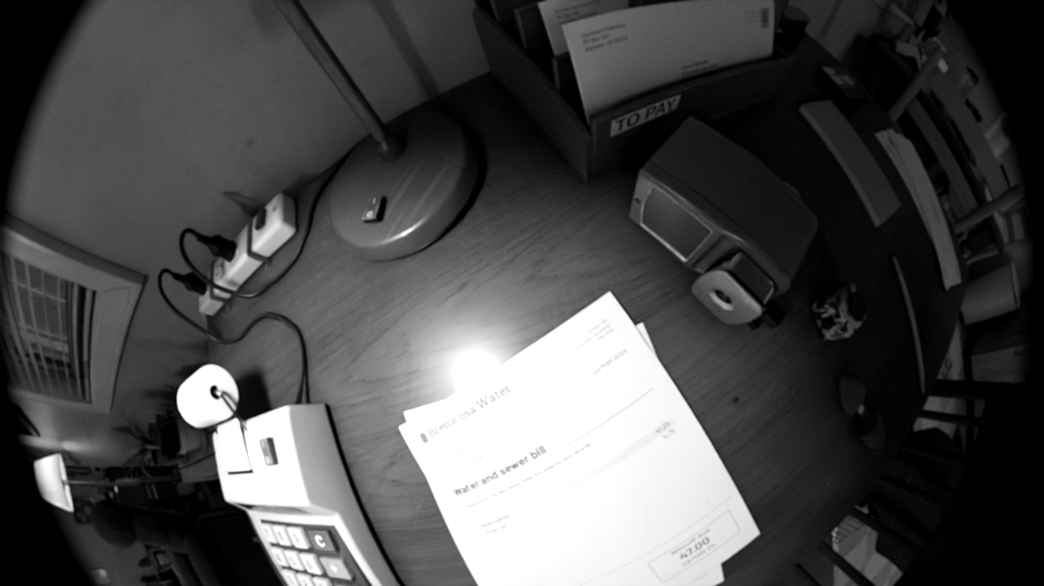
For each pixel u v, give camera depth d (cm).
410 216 20.8
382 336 21.6
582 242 20.4
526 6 13.5
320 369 22.1
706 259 16.4
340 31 17.2
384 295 22.4
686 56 15.2
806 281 16.0
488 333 20.0
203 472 38.9
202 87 12.4
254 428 16.4
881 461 9.4
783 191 11.4
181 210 20.0
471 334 20.2
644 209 17.4
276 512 15.4
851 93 16.6
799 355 15.0
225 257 23.7
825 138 17.4
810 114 17.8
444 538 16.7
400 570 16.3
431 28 21.4
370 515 18.0
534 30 15.4
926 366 9.2
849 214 15.9
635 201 17.2
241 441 15.9
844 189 16.4
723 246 13.9
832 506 10.3
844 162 16.2
